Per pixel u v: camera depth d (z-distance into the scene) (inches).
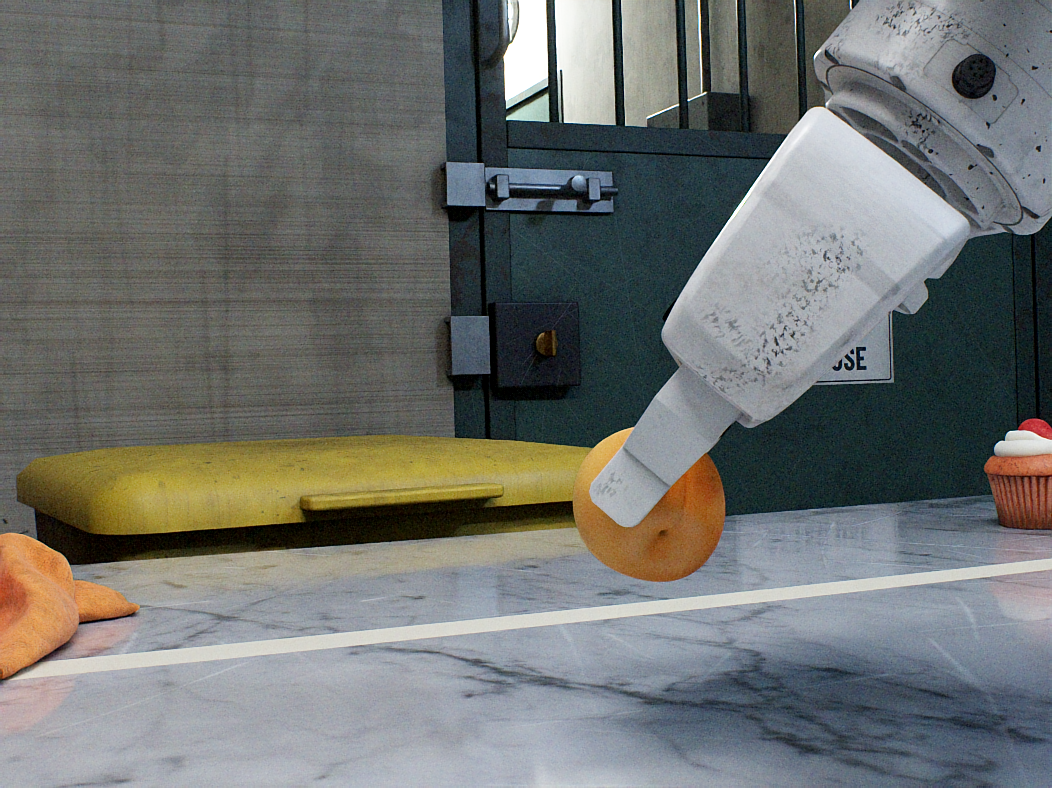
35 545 25.53
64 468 49.16
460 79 72.52
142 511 40.89
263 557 35.80
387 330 70.43
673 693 18.87
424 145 71.30
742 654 21.39
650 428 14.65
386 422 70.36
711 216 78.57
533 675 20.33
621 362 76.25
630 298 76.51
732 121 137.56
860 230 12.48
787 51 131.58
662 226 77.33
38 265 63.86
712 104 136.68
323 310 69.14
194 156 66.71
